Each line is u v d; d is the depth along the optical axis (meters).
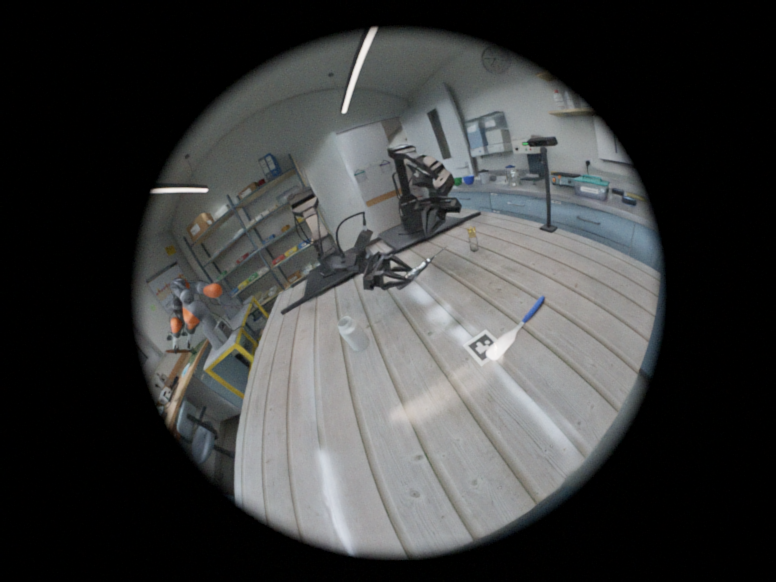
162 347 0.805
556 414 0.172
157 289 0.914
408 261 0.717
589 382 0.173
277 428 0.299
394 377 0.342
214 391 0.958
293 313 0.725
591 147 0.531
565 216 0.695
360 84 1.376
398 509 0.142
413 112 1.640
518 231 0.619
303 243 2.039
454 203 0.430
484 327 0.359
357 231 2.519
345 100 1.216
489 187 1.128
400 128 4.340
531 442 0.161
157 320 0.834
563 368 0.218
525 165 1.163
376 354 0.405
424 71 1.083
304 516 0.131
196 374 0.849
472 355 0.320
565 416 0.161
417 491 0.162
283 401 0.363
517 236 0.592
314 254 2.426
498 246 0.582
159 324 0.851
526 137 0.821
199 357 0.950
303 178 1.760
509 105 0.850
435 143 1.777
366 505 0.153
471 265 0.550
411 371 0.341
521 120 0.876
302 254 2.356
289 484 0.186
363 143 3.037
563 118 0.565
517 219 0.708
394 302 0.538
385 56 0.854
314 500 0.161
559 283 0.355
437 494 0.151
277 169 1.491
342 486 0.185
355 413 0.300
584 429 0.128
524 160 1.138
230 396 1.107
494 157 1.408
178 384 0.686
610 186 0.560
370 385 0.343
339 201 2.229
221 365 1.200
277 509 0.134
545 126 0.741
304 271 2.249
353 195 2.260
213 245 1.709
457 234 0.771
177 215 1.214
